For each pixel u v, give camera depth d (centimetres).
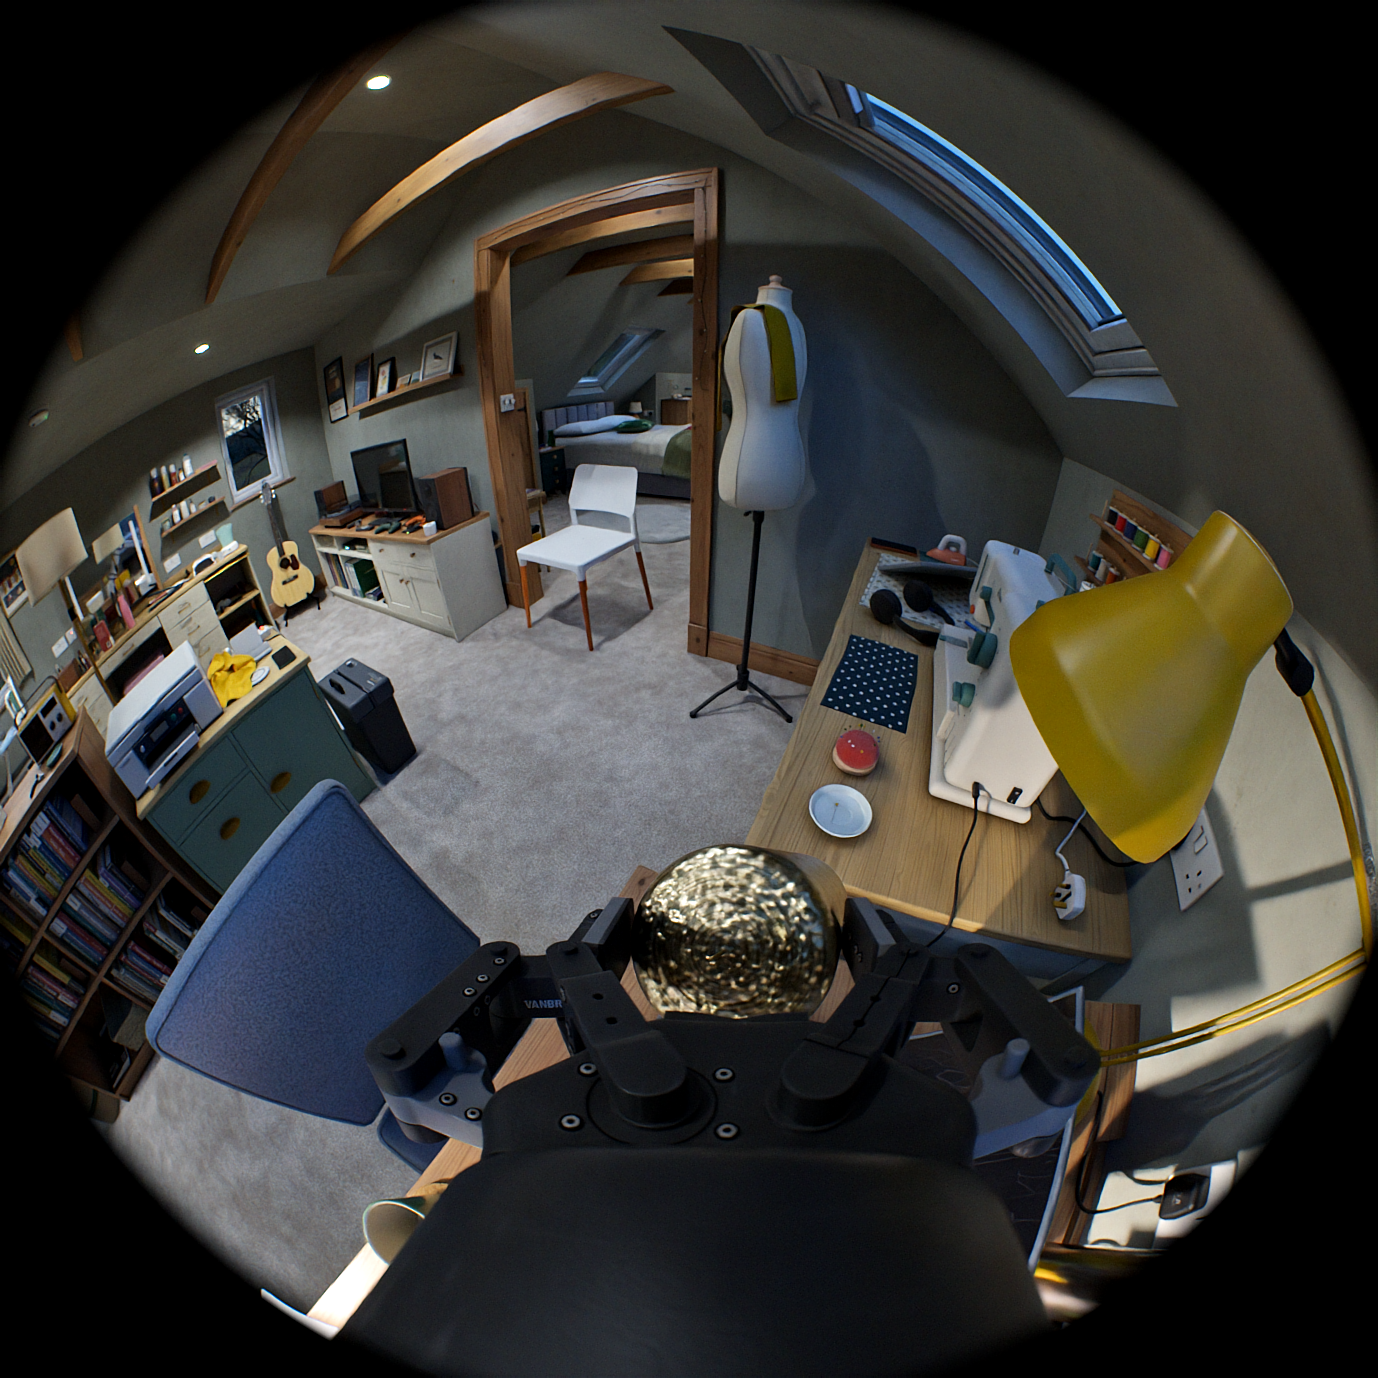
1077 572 86.1
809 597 172.4
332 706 139.6
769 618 186.5
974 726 47.7
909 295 88.7
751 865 13.3
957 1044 7.5
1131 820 9.6
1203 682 7.7
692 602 196.9
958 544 132.4
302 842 33.4
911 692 74.4
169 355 55.0
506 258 131.2
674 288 306.8
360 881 40.3
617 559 304.3
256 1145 32.8
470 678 198.3
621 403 555.8
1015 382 88.6
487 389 170.5
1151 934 31.3
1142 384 32.3
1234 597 6.3
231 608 194.9
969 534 128.4
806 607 175.6
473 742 166.2
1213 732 7.6
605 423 453.8
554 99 33.8
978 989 7.4
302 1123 47.7
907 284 86.4
